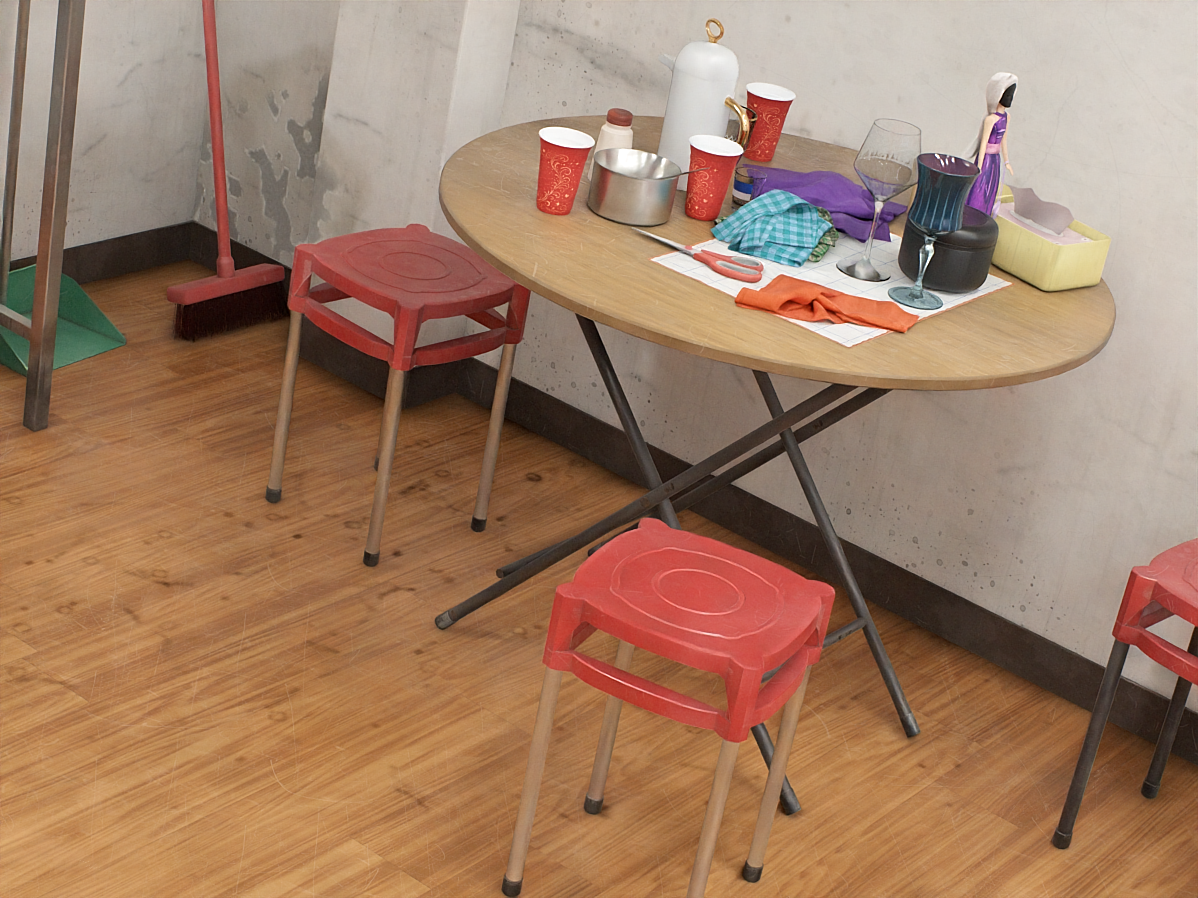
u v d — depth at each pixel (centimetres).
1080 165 377.1
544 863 332.2
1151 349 377.2
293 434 439.4
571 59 433.1
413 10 433.2
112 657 360.1
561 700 372.0
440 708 363.6
